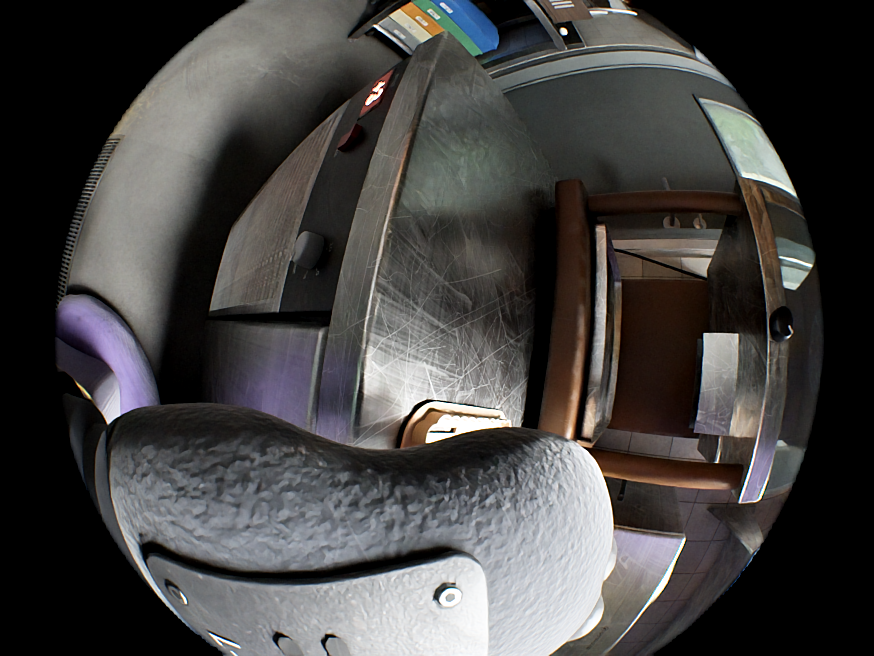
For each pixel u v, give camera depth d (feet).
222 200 2.048
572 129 2.654
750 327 0.531
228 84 1.671
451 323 0.522
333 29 2.378
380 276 0.395
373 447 0.394
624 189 2.245
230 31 1.182
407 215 0.424
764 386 0.395
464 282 0.548
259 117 2.116
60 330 0.477
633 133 2.170
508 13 3.317
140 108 0.803
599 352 0.802
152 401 1.386
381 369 0.403
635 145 2.162
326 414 0.416
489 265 0.618
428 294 0.471
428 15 2.367
